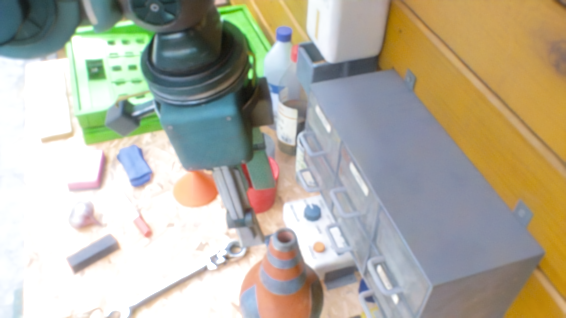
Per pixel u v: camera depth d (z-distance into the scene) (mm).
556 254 546
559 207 528
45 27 354
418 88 740
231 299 914
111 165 1136
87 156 1112
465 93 638
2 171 2422
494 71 579
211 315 891
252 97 446
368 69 837
